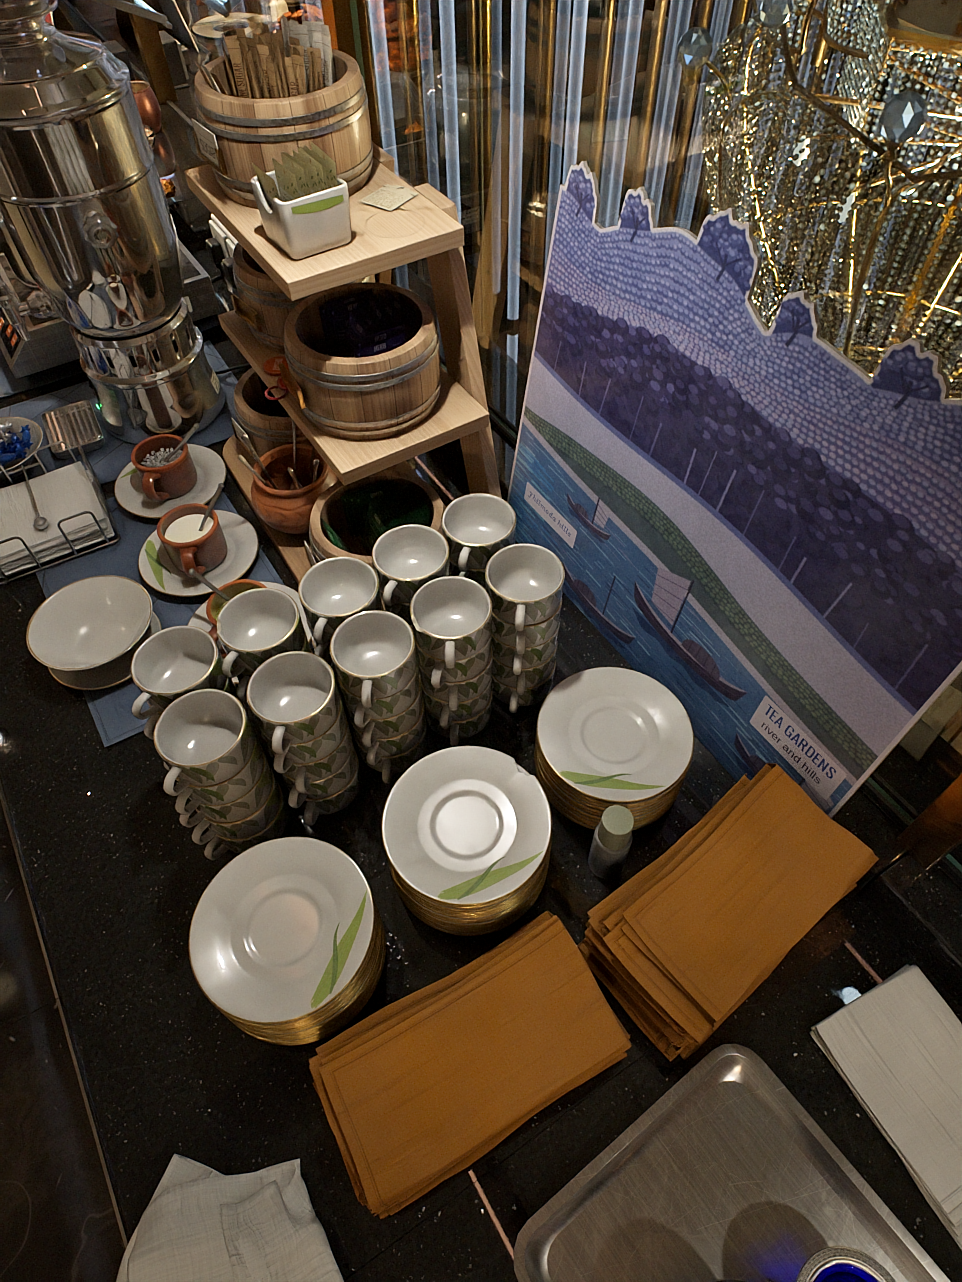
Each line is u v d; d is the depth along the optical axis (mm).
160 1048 792
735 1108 749
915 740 919
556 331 958
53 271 1109
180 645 853
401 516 1067
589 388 942
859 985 816
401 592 888
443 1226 702
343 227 837
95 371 1272
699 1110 748
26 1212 1434
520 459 1121
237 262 1049
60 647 1056
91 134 999
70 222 1054
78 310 1161
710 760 976
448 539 916
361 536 1143
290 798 858
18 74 946
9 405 1436
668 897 775
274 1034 740
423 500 1113
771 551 790
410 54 1792
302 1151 738
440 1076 685
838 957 833
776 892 777
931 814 782
